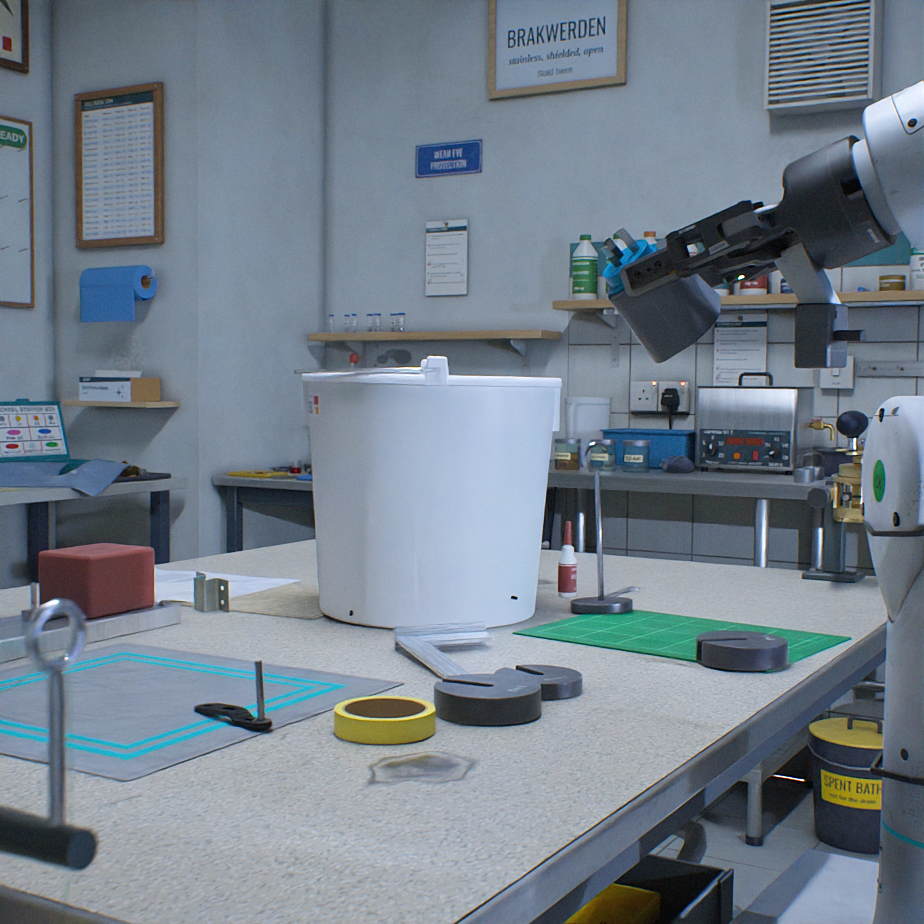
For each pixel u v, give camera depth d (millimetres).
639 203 3704
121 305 3741
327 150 4247
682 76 3620
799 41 3391
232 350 3891
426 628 1337
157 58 3785
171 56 3757
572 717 1067
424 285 4084
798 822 3200
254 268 3964
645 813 857
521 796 860
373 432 1416
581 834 789
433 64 4026
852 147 810
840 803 2998
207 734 1001
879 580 904
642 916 1136
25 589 1699
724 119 3565
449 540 1422
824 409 3465
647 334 889
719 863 2918
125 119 3843
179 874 718
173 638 1382
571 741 995
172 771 908
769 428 3211
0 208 3848
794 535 3524
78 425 4025
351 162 4201
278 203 4052
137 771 903
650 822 866
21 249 3922
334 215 4246
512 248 3919
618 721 1056
